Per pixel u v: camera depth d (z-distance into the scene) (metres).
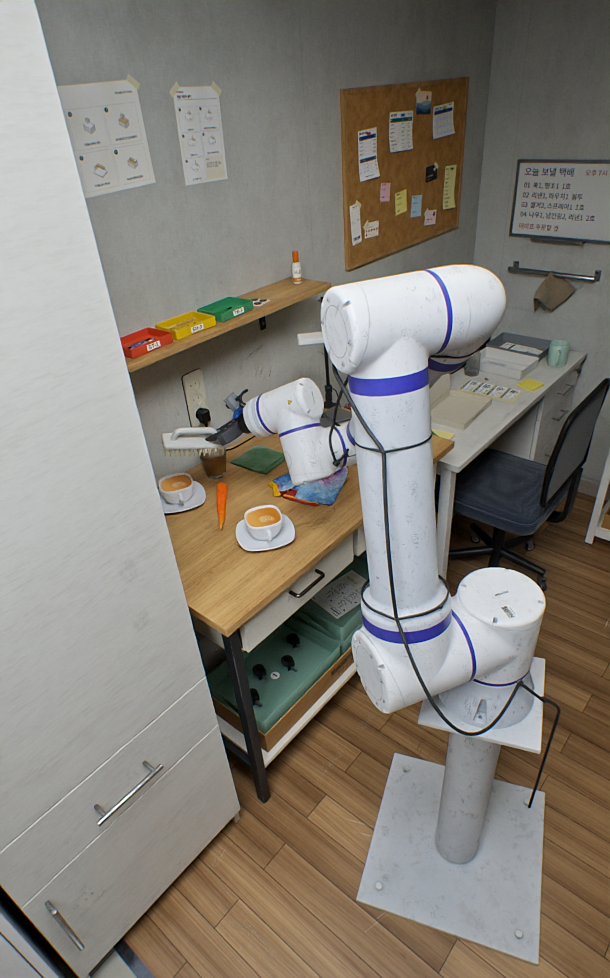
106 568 1.052
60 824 1.185
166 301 1.609
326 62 1.742
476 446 2.083
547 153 2.411
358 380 0.851
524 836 1.695
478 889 1.594
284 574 1.435
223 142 1.571
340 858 1.696
